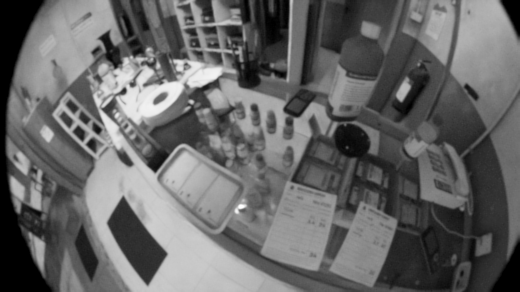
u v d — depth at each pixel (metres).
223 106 0.408
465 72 0.306
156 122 0.369
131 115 0.516
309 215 0.255
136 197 1.128
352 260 0.197
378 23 1.933
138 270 0.698
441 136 0.501
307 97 0.428
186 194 0.275
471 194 0.197
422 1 0.564
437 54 0.562
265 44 1.402
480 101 0.220
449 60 0.227
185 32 1.839
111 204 1.032
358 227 0.233
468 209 0.175
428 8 0.556
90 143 1.512
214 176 0.300
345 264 0.195
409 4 0.678
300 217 0.254
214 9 1.331
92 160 1.352
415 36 0.870
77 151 0.982
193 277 0.776
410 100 0.868
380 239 0.211
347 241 0.220
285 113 0.402
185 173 0.303
